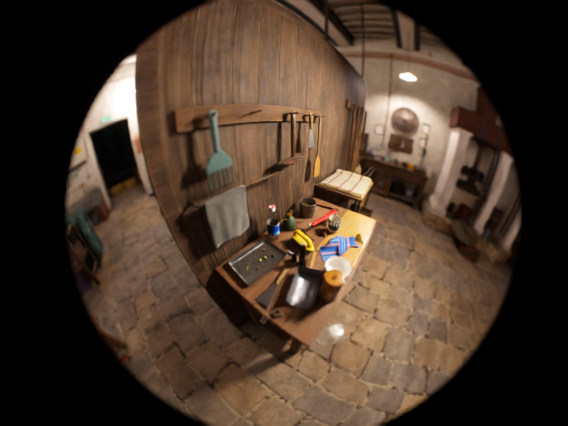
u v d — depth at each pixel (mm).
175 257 1704
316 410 533
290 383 739
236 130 571
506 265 1155
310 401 604
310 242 812
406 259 1791
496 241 1489
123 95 1688
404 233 2265
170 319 1031
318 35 615
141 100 236
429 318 1043
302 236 835
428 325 979
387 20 1103
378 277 1596
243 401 569
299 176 1100
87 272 796
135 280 1259
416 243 2050
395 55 1905
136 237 1895
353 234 972
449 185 1987
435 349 735
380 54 2093
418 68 1777
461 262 1578
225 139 549
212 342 958
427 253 1848
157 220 2349
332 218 983
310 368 849
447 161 2019
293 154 829
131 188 3795
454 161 1760
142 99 237
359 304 1336
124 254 1541
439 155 2478
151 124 299
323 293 580
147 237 1938
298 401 606
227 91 454
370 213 2341
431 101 2026
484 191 1566
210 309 1230
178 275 1488
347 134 1602
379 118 3019
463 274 1386
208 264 691
